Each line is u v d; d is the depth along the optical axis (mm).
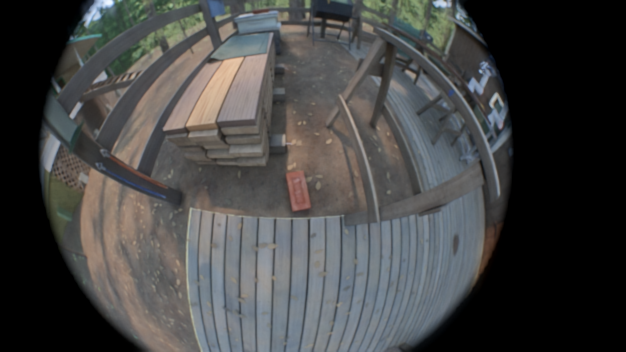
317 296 463
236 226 699
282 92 1060
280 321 384
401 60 1337
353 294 429
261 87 573
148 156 602
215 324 343
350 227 643
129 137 1462
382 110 750
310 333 305
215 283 522
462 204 424
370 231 611
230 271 568
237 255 617
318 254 594
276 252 620
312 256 593
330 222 674
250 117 463
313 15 1483
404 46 257
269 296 487
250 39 964
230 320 378
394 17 1121
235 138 543
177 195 752
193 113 511
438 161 724
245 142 564
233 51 823
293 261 589
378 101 735
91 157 180
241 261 600
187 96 588
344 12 1181
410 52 243
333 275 520
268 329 347
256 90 537
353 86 640
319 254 594
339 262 555
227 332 308
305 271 553
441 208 167
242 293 496
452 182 151
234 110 488
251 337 299
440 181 636
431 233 467
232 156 611
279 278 543
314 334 295
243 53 769
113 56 201
